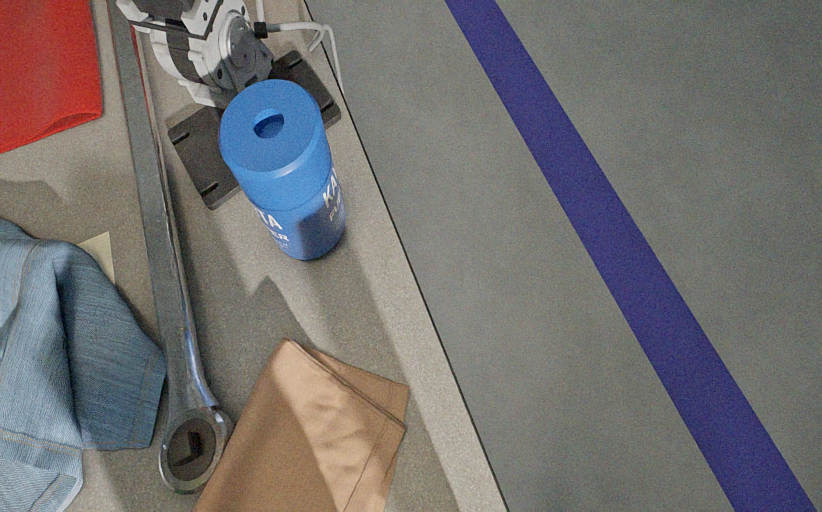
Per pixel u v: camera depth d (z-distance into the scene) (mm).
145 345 439
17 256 445
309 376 429
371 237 504
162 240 470
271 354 428
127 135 525
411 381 444
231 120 356
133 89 547
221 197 512
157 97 581
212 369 449
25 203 521
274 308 473
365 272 488
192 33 368
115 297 461
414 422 429
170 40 389
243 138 350
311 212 402
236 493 381
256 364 450
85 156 546
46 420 409
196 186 518
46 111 554
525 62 1582
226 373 447
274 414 406
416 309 472
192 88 466
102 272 479
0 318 450
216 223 511
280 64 589
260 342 459
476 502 403
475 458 417
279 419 410
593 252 1302
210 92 474
